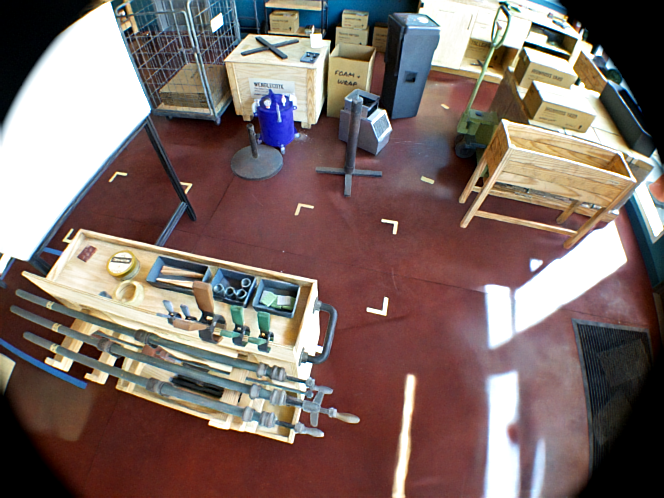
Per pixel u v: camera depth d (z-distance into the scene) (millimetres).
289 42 2609
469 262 2122
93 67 1090
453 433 1537
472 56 3678
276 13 3732
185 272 1001
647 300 1976
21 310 937
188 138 2794
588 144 1749
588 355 1758
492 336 1832
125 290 980
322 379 1680
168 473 1395
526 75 2138
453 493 1380
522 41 3036
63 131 1044
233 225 2244
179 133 2836
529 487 1375
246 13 3988
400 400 1628
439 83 3492
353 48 2712
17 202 919
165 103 2790
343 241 2191
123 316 928
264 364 884
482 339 1821
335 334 1821
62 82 969
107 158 1312
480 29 3072
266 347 738
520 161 1710
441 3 2957
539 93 1885
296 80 2508
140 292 950
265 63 2418
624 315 1911
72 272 1012
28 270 1986
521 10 2911
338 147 2757
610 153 1745
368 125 2505
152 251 1060
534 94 1946
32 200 981
